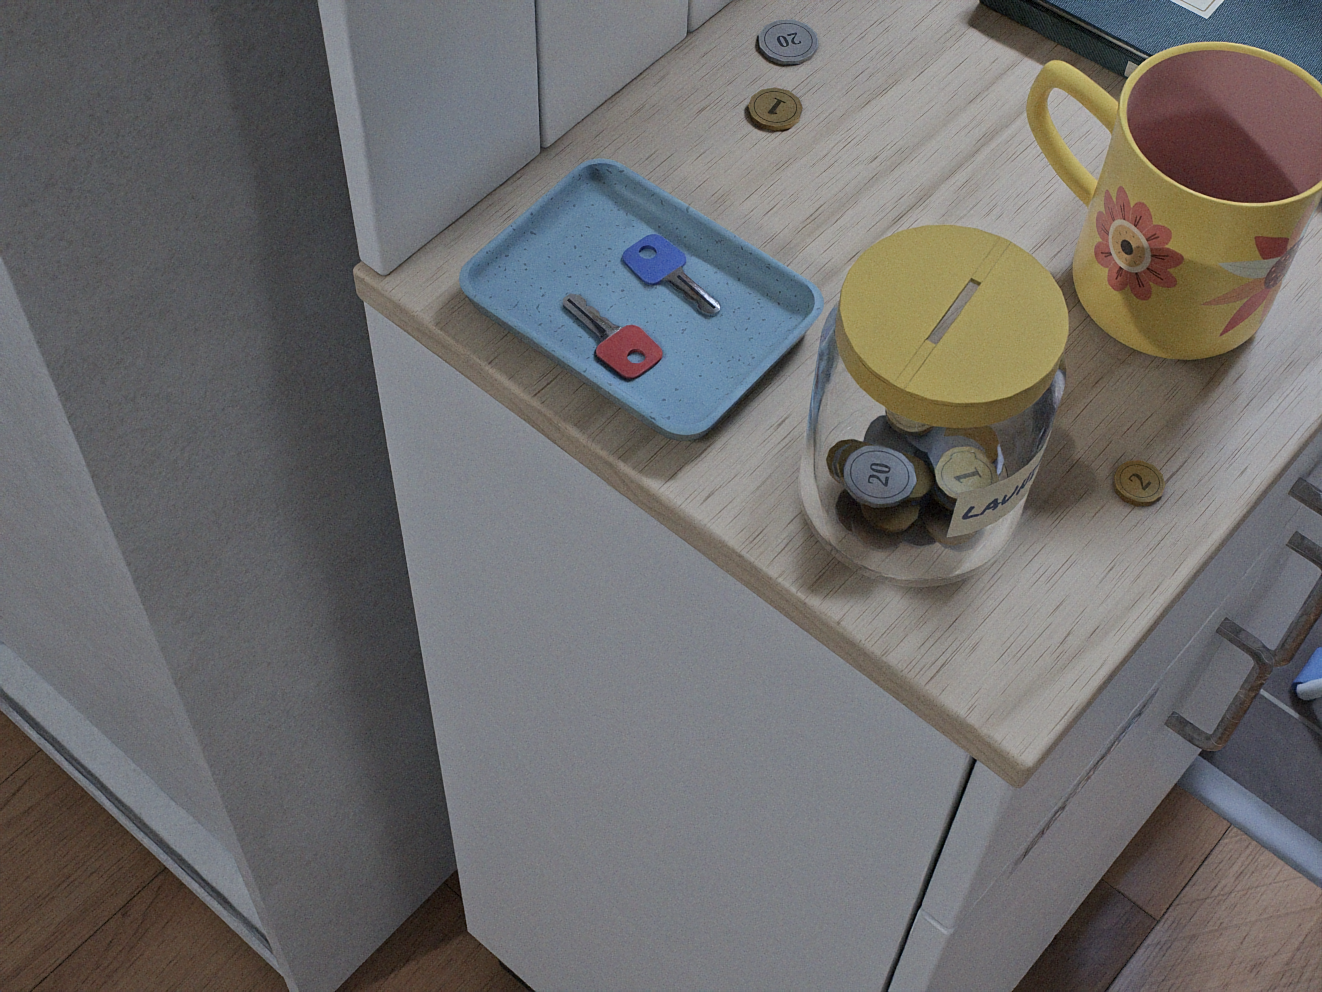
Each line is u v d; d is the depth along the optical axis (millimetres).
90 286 777
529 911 1305
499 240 793
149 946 1522
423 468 906
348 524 1070
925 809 770
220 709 1079
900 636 711
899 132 855
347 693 1200
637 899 1117
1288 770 1634
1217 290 743
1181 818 1606
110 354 813
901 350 638
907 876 826
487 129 795
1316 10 876
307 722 1179
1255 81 754
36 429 1027
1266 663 997
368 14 687
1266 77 750
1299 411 774
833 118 859
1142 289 755
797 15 895
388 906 1488
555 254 803
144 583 940
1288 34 867
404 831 1420
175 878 1554
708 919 1051
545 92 814
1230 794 1617
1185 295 747
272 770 1179
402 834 1420
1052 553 733
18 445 1080
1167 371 784
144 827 1494
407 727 1308
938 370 634
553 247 806
